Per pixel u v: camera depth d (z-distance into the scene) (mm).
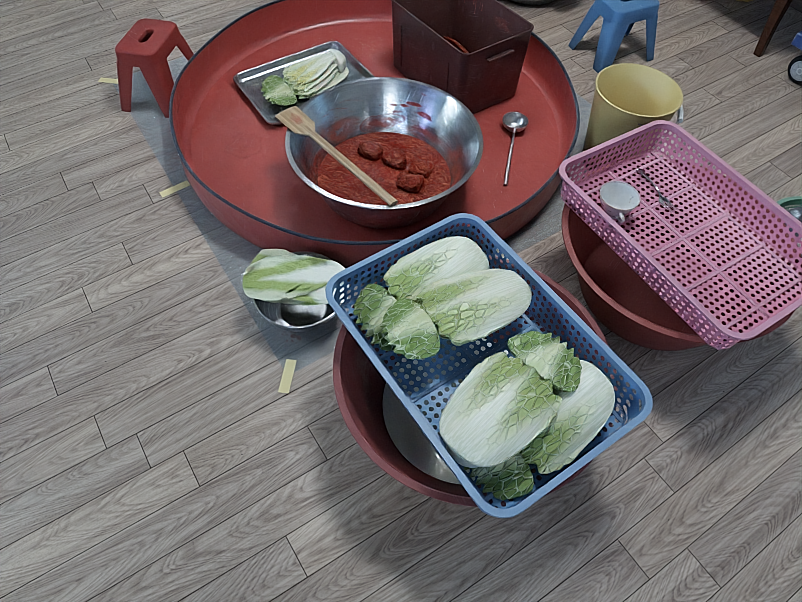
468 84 1758
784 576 1124
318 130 1681
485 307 1105
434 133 1731
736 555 1147
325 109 1681
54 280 1495
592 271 1534
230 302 1467
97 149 1774
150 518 1170
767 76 2052
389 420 1285
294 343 1403
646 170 1467
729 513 1193
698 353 1407
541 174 1738
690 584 1116
